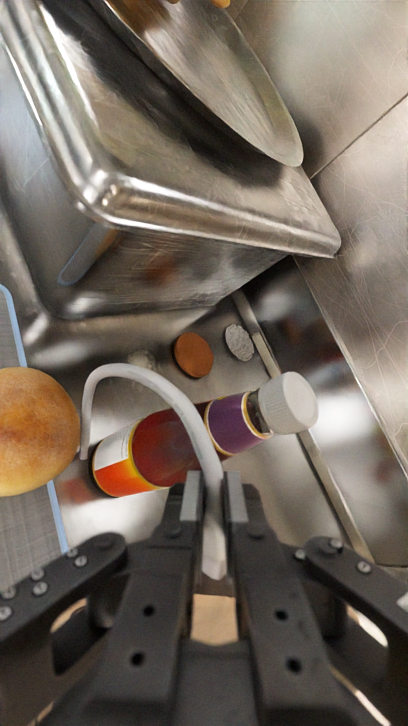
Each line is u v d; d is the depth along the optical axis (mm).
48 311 323
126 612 60
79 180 153
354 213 448
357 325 472
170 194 177
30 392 221
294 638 55
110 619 82
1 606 67
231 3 503
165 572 71
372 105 410
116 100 175
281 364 546
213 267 354
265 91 435
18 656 63
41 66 158
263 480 432
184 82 210
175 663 54
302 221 321
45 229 280
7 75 271
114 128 162
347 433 494
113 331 367
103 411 319
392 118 399
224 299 551
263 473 438
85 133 150
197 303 463
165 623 58
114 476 252
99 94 166
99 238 234
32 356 294
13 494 216
